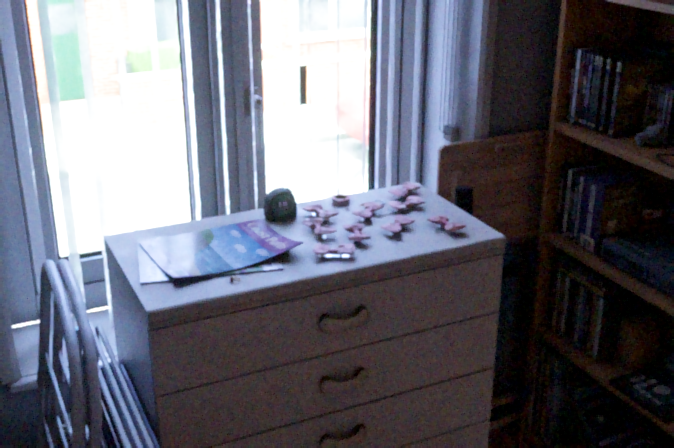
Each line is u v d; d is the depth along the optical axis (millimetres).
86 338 1564
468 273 1855
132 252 1786
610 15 2222
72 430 1513
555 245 2349
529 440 2651
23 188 1942
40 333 1845
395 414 1906
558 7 2300
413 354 1868
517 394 2529
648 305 2455
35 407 2044
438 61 2414
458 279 1849
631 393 2168
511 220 2449
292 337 1713
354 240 1845
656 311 2430
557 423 2530
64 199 2013
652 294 2051
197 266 1710
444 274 1827
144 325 1605
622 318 2291
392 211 1997
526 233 2468
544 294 2471
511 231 2463
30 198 1992
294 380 1752
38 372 1872
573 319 2389
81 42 1905
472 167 2322
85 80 1935
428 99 2496
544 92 2380
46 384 1884
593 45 2232
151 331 1571
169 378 1622
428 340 1873
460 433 2017
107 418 1757
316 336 1738
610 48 2199
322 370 1774
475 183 2346
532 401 2588
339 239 1850
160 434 1657
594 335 2321
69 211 2057
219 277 1681
